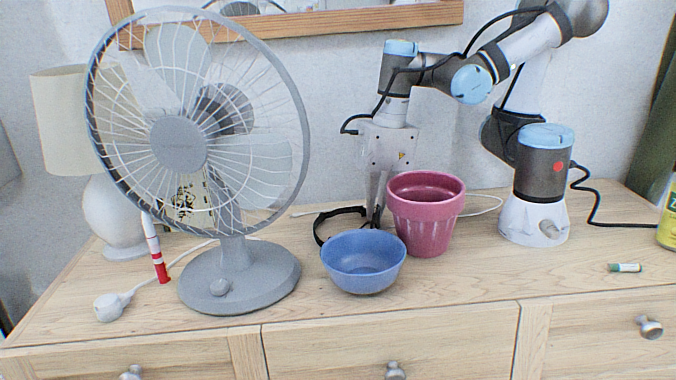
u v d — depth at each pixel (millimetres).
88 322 730
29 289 1130
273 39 911
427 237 795
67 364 688
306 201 1073
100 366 694
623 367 781
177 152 602
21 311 1157
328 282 783
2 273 1105
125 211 845
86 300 783
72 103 731
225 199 719
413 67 815
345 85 960
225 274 765
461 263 807
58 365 687
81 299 786
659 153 955
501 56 728
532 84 856
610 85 998
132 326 714
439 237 800
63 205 1037
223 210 727
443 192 863
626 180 1057
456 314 694
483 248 846
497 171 1071
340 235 806
